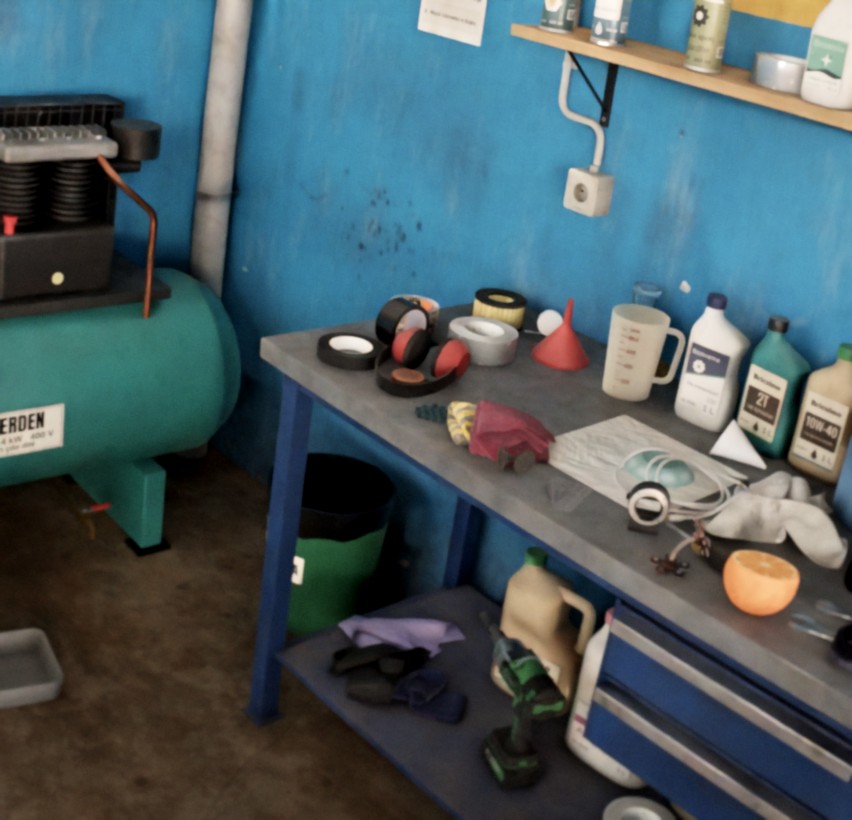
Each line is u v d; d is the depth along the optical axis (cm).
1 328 268.9
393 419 200.0
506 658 211.9
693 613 154.5
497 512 188.0
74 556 293.6
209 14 334.0
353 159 306.9
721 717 156.1
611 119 244.7
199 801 217.8
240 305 349.2
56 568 286.9
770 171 217.4
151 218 283.1
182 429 298.8
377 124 299.3
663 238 236.4
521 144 263.7
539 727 228.0
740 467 198.7
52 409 269.6
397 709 228.1
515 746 210.2
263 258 339.1
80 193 279.2
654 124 236.7
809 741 142.3
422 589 295.8
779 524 177.1
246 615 282.0
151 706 243.1
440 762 214.2
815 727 145.0
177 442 302.0
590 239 250.5
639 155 239.9
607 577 165.6
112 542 303.2
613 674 170.5
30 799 209.9
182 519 320.5
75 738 228.9
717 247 226.9
